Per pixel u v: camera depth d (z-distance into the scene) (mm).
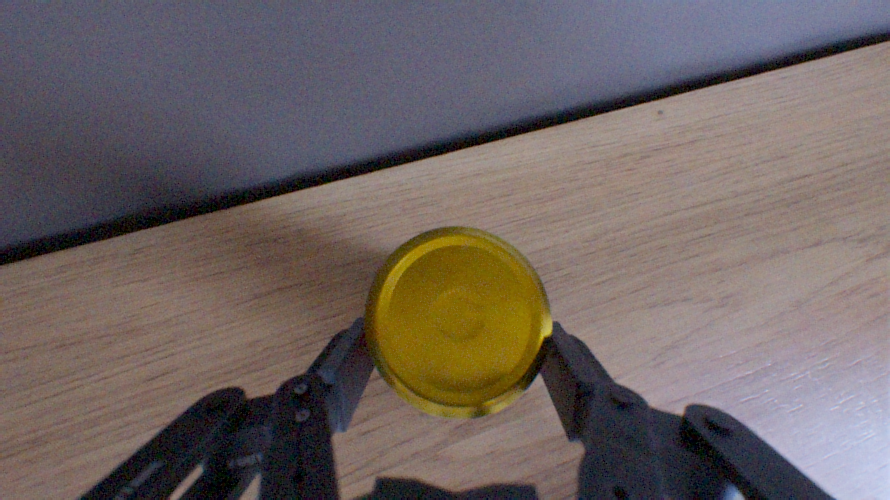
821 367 188
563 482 163
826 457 173
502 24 151
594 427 62
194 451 58
